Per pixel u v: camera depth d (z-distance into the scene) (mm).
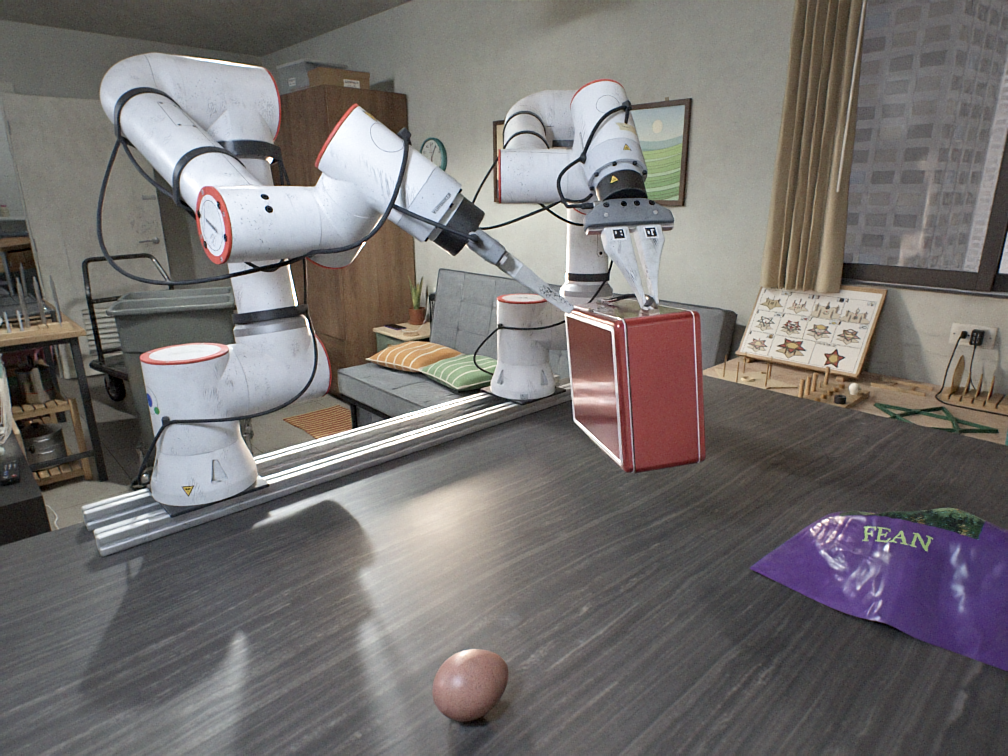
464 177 3630
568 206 783
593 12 2773
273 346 961
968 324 1990
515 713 585
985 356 1980
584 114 820
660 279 2800
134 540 857
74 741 555
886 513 772
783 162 2217
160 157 714
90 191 4455
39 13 3894
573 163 809
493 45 3253
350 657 655
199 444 894
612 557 833
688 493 1009
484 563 820
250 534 889
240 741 555
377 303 4019
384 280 4020
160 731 565
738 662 648
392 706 593
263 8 3799
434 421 1298
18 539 1819
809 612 724
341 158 629
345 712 586
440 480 1055
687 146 2565
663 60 2576
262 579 787
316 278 4020
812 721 576
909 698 601
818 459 1135
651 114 2658
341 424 3748
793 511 952
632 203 783
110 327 4746
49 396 2921
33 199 4279
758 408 1400
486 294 3363
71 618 715
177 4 3713
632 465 692
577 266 1308
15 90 4158
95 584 777
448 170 3722
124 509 926
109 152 4467
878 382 2108
